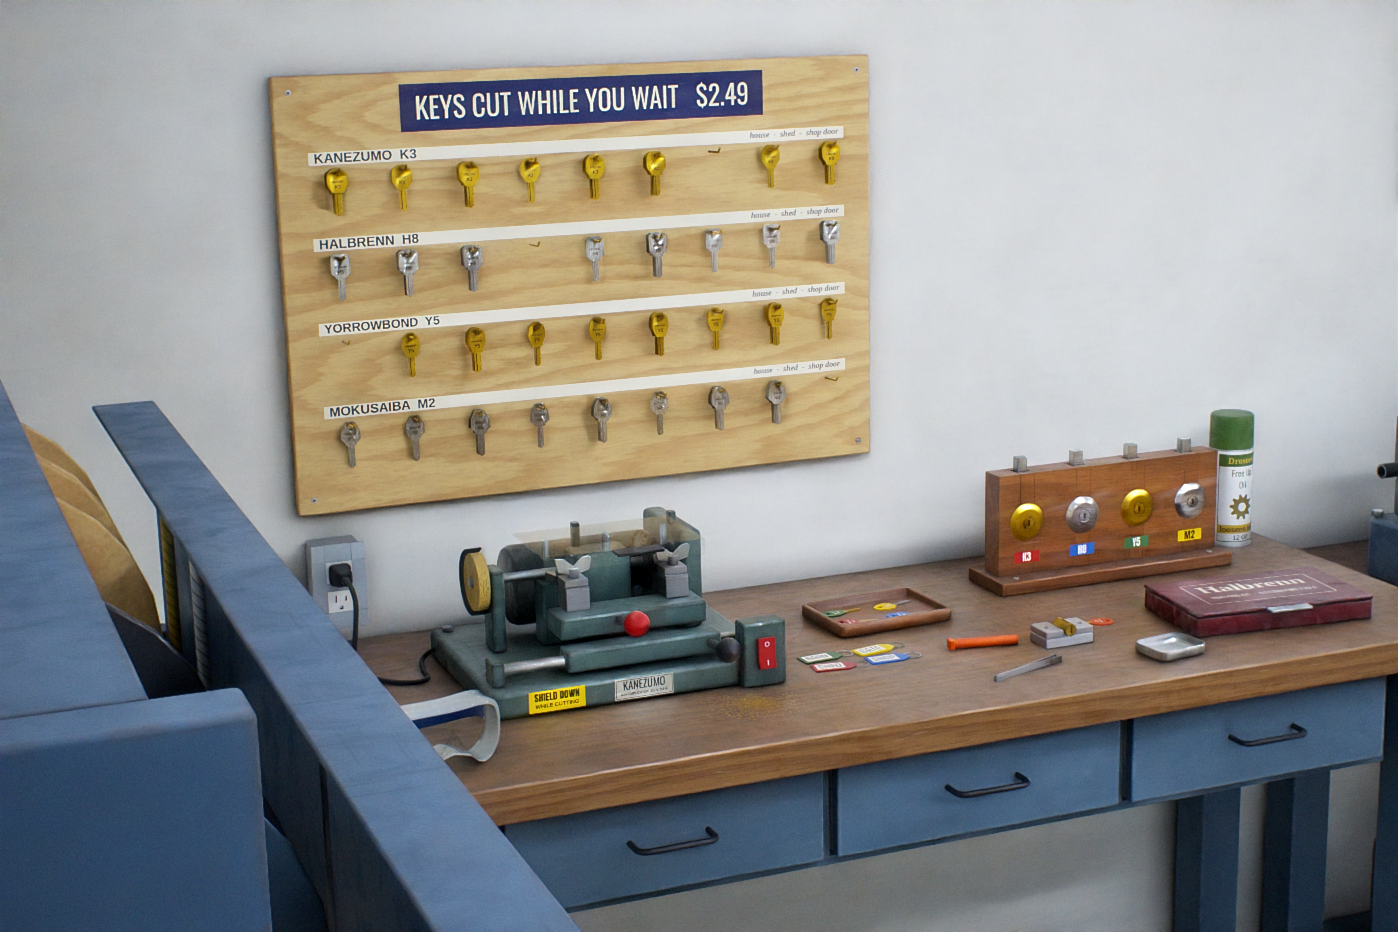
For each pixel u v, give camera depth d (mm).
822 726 2498
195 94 2648
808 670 2697
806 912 3222
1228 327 3294
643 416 2934
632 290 2890
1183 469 3095
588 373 2891
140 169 2642
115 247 2649
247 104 2674
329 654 1190
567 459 2905
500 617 2668
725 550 3049
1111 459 3071
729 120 2893
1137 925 3463
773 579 3087
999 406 3170
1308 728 2779
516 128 2785
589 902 2437
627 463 2939
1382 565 3215
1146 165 3181
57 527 933
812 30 2938
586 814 2413
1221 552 3117
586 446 2911
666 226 2890
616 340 2896
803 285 2984
